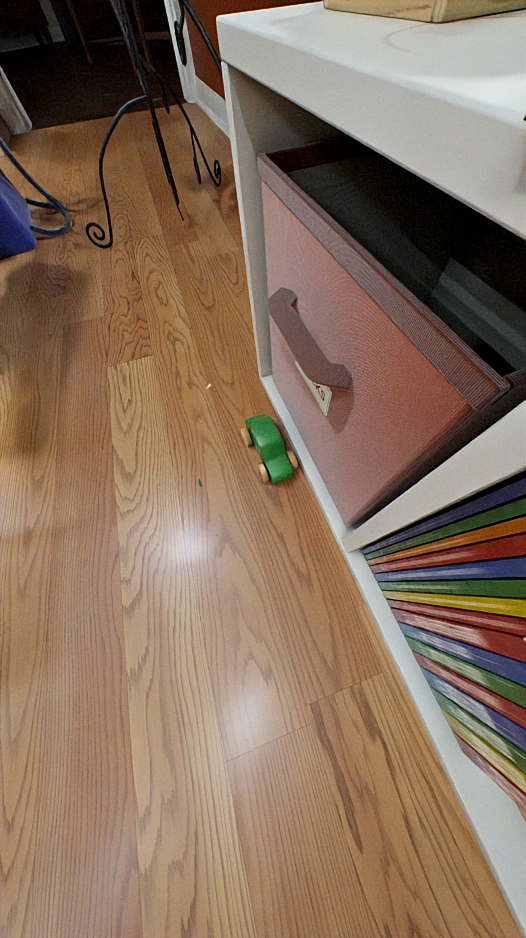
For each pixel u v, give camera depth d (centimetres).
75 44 287.2
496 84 7.3
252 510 39.5
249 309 61.5
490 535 13.6
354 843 24.5
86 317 63.1
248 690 29.9
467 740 23.7
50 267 74.5
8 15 257.7
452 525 16.1
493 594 14.8
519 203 6.6
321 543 36.8
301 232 20.5
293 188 19.5
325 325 21.9
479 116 6.8
